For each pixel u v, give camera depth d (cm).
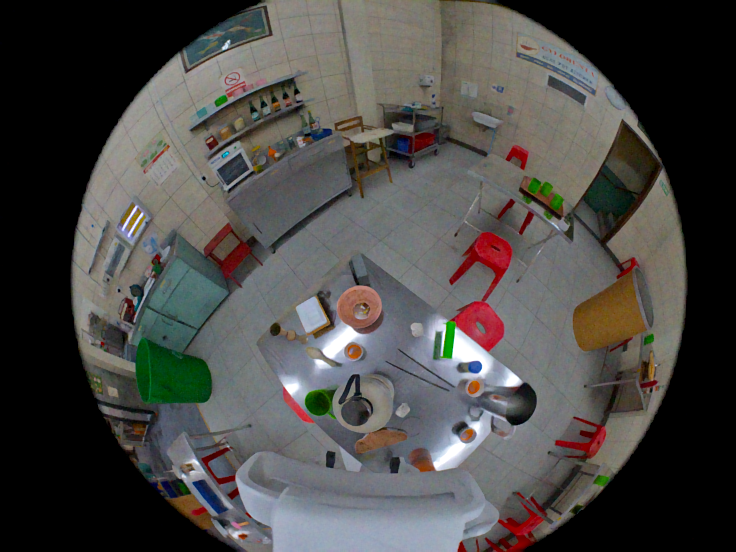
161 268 80.6
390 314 64.9
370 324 57.6
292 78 76.3
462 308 124.0
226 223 145.5
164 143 40.6
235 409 107.4
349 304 65.8
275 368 58.0
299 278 161.8
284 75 74.4
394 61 113.6
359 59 92.4
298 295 154.3
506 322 129.0
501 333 84.9
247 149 112.4
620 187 95.3
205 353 131.5
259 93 75.8
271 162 116.2
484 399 44.4
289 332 61.2
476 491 6.1
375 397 32.7
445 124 239.9
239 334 140.6
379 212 190.6
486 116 178.9
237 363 127.9
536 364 108.8
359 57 89.9
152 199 60.0
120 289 49.6
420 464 37.5
